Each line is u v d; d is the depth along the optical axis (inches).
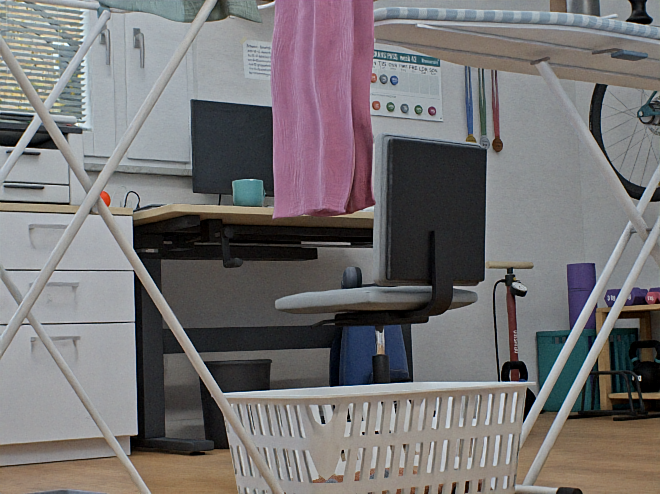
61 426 141.78
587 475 107.32
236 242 177.91
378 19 89.33
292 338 169.35
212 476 118.98
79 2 88.64
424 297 144.05
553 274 217.76
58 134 65.49
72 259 144.30
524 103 217.39
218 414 153.00
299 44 86.45
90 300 145.13
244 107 175.10
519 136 216.01
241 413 88.79
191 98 181.01
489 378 207.27
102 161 172.13
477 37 94.03
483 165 147.95
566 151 222.25
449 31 90.98
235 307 180.77
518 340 211.71
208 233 152.25
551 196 219.15
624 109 215.53
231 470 124.44
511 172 214.19
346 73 82.36
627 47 99.07
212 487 108.99
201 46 181.35
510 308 203.65
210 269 178.96
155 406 154.97
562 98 100.22
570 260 220.44
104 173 66.08
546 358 210.85
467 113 208.30
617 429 161.81
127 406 146.61
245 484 84.83
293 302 148.09
